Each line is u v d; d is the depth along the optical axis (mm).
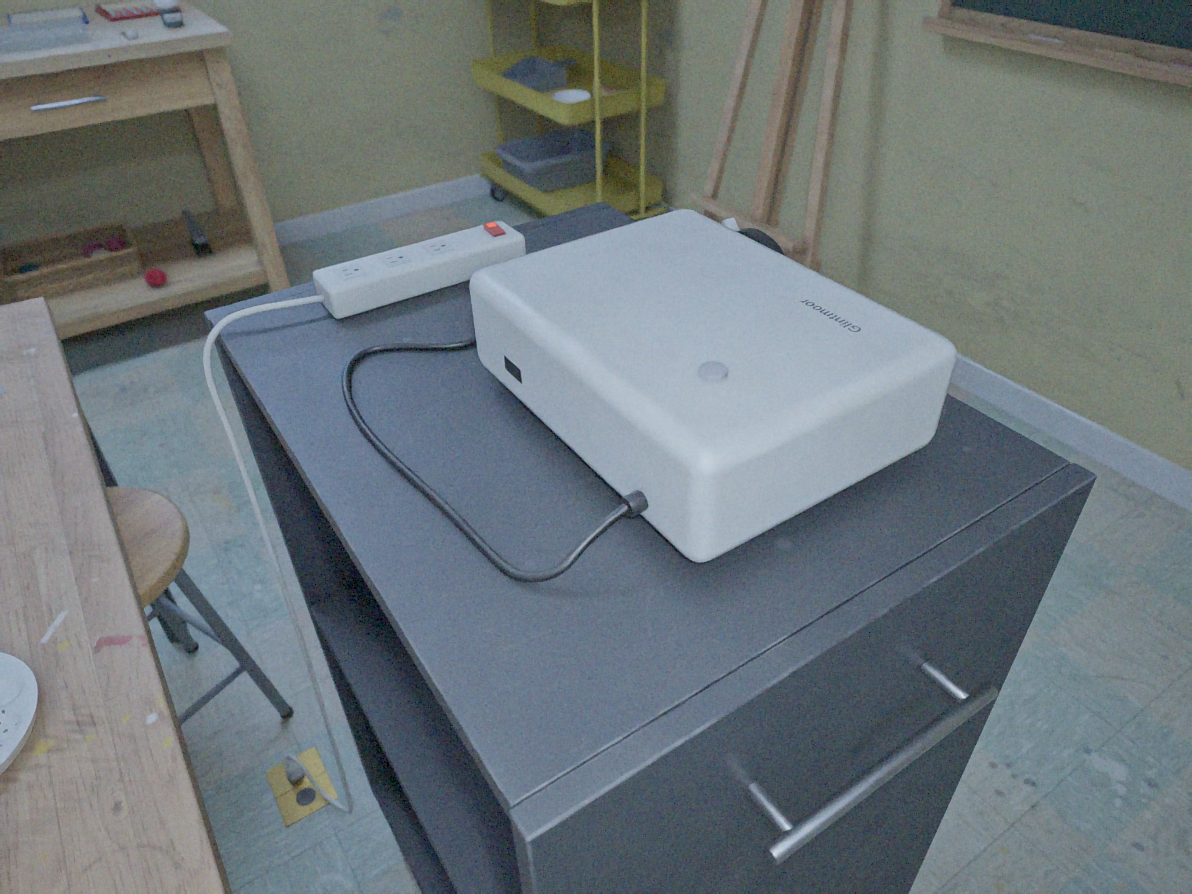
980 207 2108
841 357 524
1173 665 1596
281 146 3001
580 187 3239
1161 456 1949
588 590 509
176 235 2783
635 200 3035
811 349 532
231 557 1874
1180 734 1480
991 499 566
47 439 993
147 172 2806
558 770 415
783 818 492
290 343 747
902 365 520
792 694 476
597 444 546
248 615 1739
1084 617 1692
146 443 2214
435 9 3058
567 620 491
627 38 3042
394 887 1299
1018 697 1547
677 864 510
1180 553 1826
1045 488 574
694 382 505
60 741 672
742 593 504
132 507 1318
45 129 2100
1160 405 1909
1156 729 1489
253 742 1504
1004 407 2244
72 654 741
